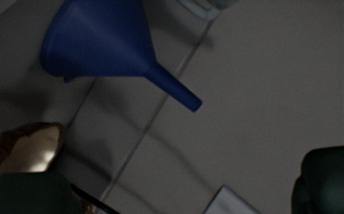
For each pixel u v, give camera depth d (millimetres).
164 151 809
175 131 799
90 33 661
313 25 713
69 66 683
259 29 737
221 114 772
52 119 790
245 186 776
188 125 791
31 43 653
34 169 658
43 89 729
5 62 639
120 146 813
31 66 680
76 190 687
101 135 821
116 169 821
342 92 714
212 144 783
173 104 794
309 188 157
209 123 780
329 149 158
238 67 754
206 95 775
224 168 782
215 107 773
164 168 813
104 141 820
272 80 741
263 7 731
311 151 160
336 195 151
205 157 790
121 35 669
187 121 790
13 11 598
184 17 751
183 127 794
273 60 737
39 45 667
